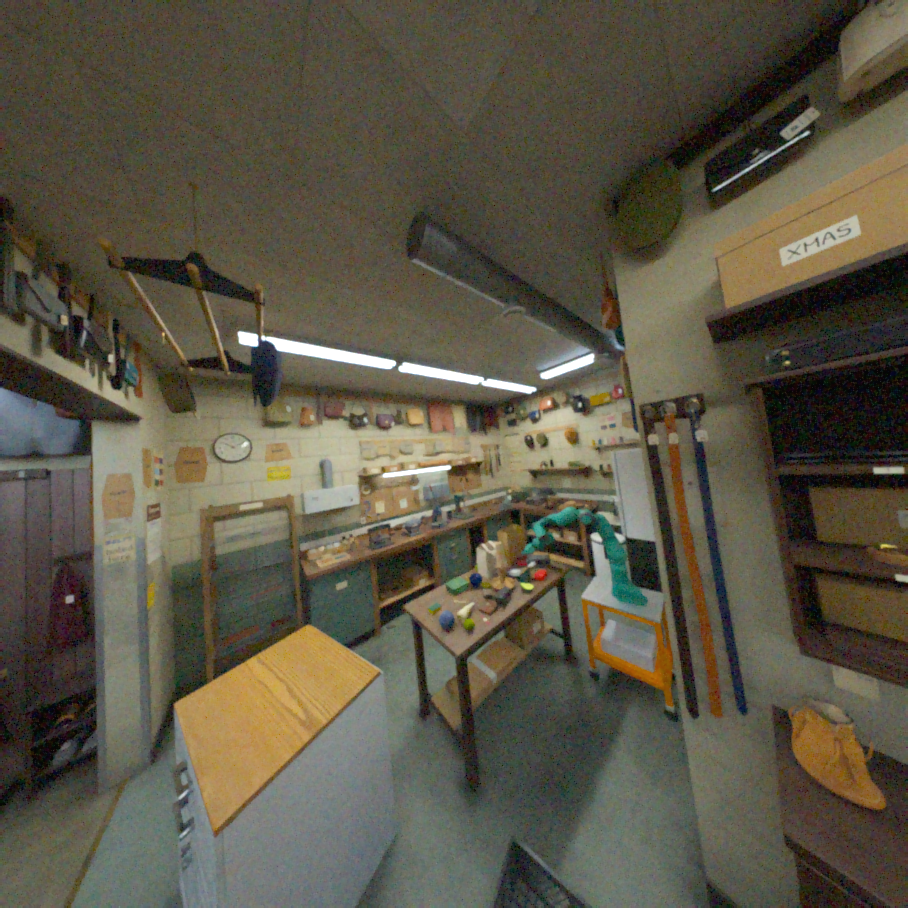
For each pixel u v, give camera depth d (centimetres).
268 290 138.3
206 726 101.3
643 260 98.2
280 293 141.5
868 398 62.9
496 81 69.9
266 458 260.3
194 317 154.0
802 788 59.2
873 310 62.2
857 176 51.6
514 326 205.8
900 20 51.9
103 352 118.4
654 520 99.3
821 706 62.9
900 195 48.5
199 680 213.7
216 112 70.2
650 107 78.7
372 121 75.3
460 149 84.3
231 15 55.9
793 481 72.4
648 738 144.1
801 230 57.3
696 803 93.2
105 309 138.6
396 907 97.6
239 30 57.8
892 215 49.2
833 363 52.1
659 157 92.9
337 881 94.4
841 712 60.5
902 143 58.6
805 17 64.5
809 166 68.4
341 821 98.1
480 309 177.0
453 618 149.1
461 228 113.3
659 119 81.9
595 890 96.8
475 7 58.0
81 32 56.0
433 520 346.1
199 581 220.3
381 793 113.3
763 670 78.9
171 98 66.8
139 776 152.0
